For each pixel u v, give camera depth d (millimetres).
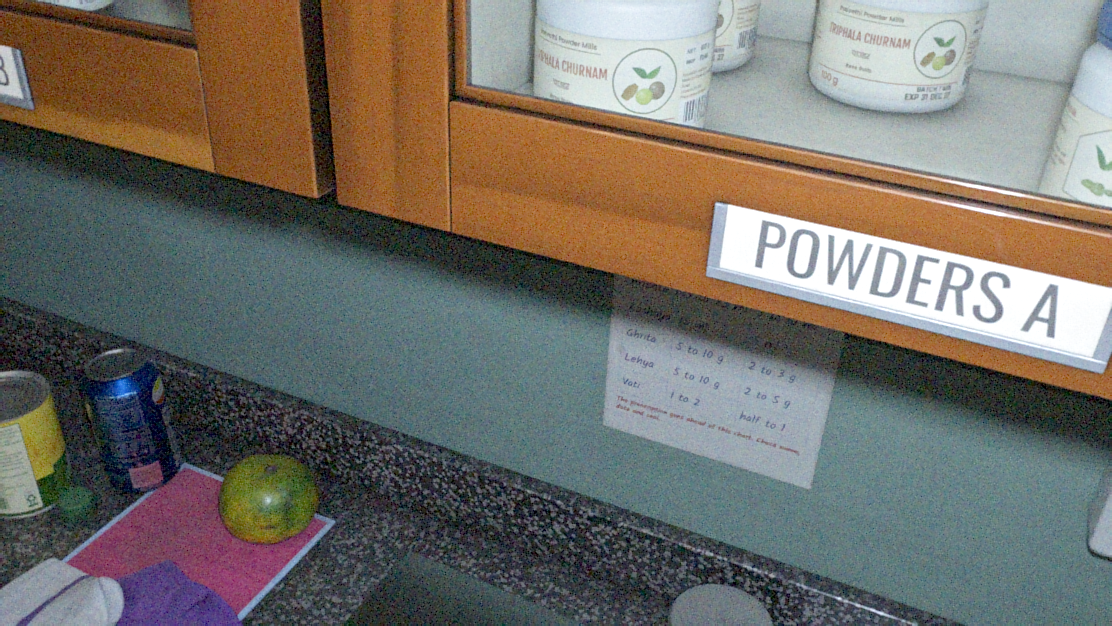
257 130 378
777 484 715
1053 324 281
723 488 738
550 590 802
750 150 301
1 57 420
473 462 827
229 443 945
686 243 321
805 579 728
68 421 964
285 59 356
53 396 997
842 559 721
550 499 793
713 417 710
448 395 817
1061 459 613
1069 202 270
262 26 354
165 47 379
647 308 691
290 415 885
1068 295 276
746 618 677
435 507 858
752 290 319
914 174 284
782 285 311
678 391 713
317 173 377
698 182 309
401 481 862
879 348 631
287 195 791
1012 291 282
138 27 385
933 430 642
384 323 810
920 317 297
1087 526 626
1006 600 677
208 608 765
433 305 778
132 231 893
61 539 829
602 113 317
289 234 810
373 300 803
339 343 844
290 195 789
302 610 774
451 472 829
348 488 897
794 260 306
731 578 749
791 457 697
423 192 357
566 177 329
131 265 916
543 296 727
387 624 687
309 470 847
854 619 716
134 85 395
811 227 299
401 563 737
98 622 704
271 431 908
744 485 728
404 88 340
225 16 359
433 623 690
